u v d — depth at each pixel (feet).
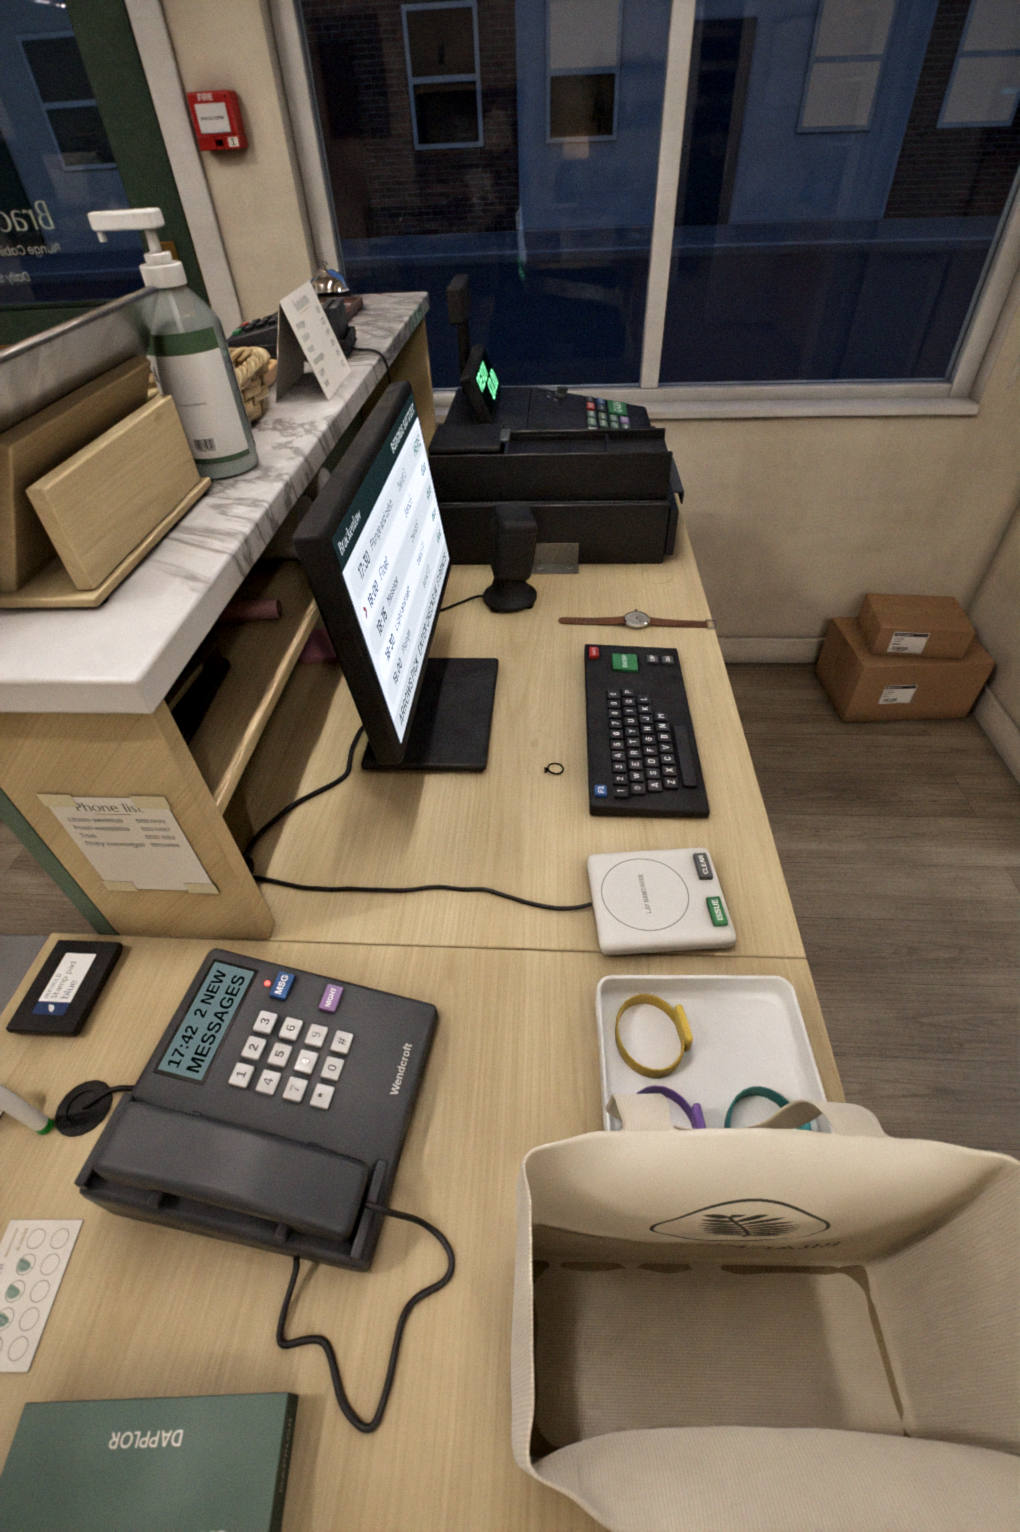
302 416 2.585
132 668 1.422
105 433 1.671
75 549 1.526
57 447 1.539
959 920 4.909
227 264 5.049
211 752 1.990
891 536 6.224
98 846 1.851
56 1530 1.187
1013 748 5.913
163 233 4.965
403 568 2.344
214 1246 1.562
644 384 5.653
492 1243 1.548
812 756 6.183
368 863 2.352
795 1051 1.813
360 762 2.719
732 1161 1.073
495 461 3.494
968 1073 4.143
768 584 6.636
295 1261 1.490
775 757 6.192
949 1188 1.050
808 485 5.953
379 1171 1.557
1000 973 4.602
